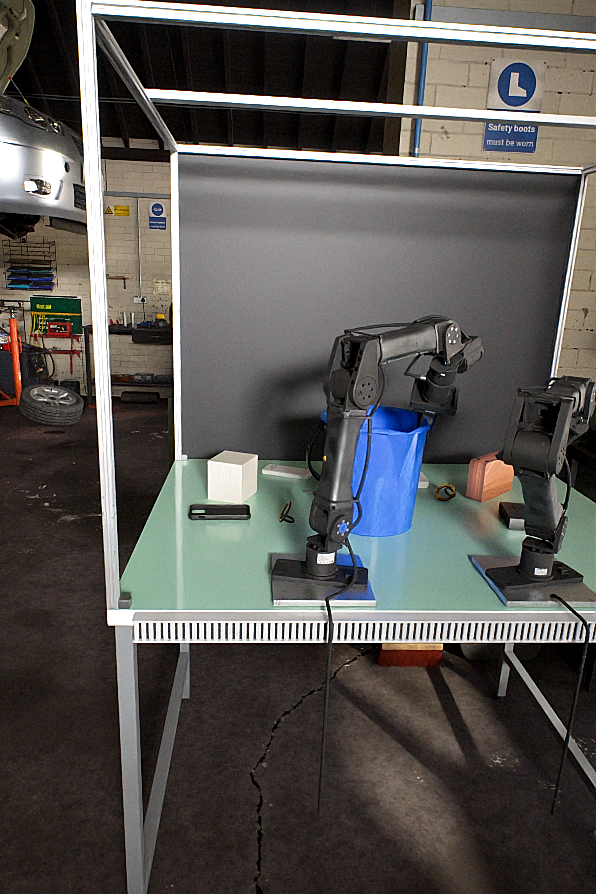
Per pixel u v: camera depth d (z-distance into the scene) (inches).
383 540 54.38
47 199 148.00
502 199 70.12
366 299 72.32
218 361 73.28
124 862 61.32
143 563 48.16
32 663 91.76
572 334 92.34
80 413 238.04
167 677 89.85
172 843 63.59
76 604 108.56
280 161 67.55
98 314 36.08
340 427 42.82
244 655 95.86
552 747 79.20
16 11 165.45
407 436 51.51
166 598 43.08
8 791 69.09
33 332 276.41
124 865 61.01
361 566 48.13
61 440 213.52
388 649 92.93
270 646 98.50
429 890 59.77
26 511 149.44
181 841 63.86
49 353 269.20
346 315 72.70
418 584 46.62
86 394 293.22
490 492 65.71
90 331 285.10
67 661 92.58
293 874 60.81
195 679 89.66
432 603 43.91
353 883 60.15
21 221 168.84
